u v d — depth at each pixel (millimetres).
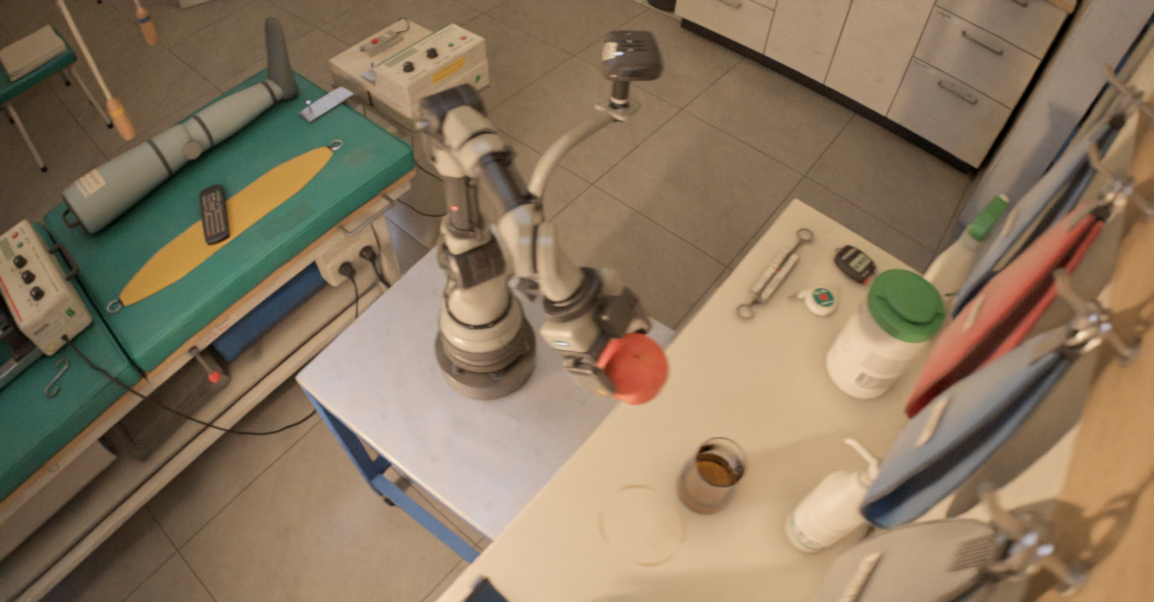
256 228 1409
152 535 1576
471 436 1073
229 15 3160
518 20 3086
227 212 1431
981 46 2102
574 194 2379
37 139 2571
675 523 835
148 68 2881
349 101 1859
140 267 1335
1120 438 303
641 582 787
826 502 708
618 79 952
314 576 1554
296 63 2865
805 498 785
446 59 1691
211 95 2728
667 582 788
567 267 656
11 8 3387
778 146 2581
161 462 1497
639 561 804
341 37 2993
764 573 794
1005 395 412
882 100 2545
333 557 1588
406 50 1716
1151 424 278
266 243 1384
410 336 1185
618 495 857
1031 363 398
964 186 2499
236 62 2883
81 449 1208
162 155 1427
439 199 2349
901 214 2381
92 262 1340
